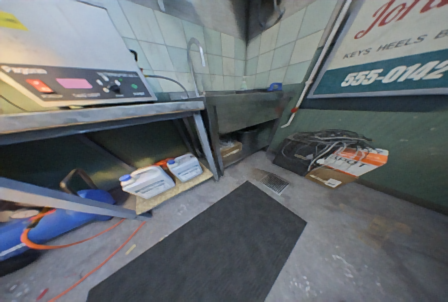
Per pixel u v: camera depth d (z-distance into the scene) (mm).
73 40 261
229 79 900
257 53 787
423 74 370
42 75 263
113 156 691
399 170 576
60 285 407
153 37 518
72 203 318
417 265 396
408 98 447
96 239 541
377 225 519
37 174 562
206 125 585
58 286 405
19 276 436
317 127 758
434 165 487
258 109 595
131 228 578
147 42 516
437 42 329
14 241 393
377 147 591
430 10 315
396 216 549
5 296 391
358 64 456
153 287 386
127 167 790
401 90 414
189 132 922
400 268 392
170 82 667
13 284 417
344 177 620
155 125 768
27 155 505
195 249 478
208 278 398
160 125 789
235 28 705
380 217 550
